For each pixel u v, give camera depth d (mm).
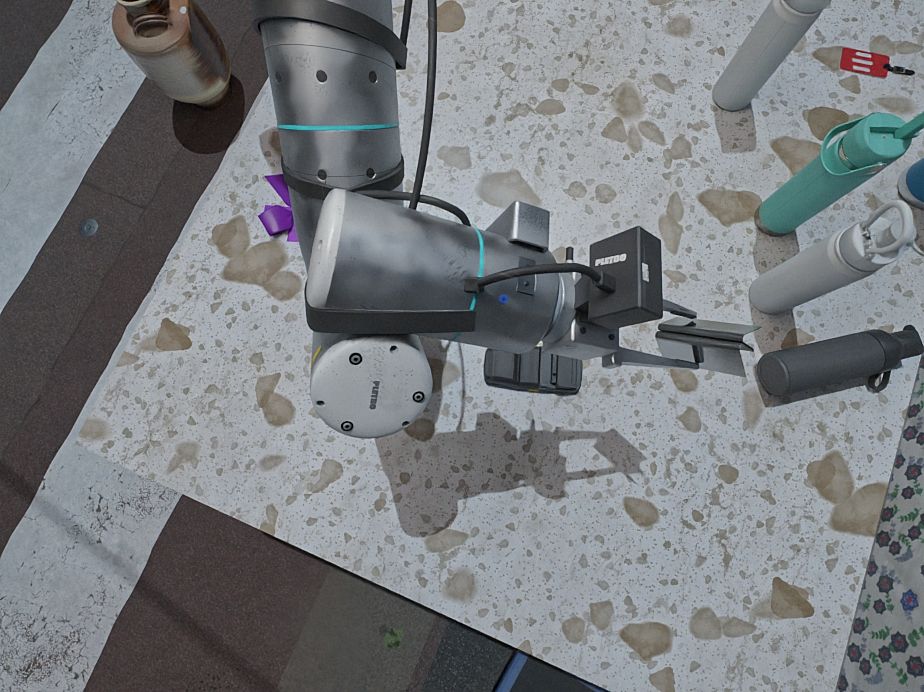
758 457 795
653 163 896
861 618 735
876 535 766
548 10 961
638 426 809
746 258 858
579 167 898
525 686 1252
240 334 855
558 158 902
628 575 767
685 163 894
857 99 909
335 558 783
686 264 859
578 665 746
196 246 888
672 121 910
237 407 832
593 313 368
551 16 959
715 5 954
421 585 772
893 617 688
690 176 889
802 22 716
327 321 348
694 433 805
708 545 773
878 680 673
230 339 854
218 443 821
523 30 954
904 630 666
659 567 768
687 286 851
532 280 380
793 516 777
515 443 809
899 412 803
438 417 820
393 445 813
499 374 803
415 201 369
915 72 917
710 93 919
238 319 860
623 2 960
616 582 766
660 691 736
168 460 818
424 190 897
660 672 741
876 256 609
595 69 934
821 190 719
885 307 836
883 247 581
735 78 846
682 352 503
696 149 899
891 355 751
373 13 355
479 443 811
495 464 804
